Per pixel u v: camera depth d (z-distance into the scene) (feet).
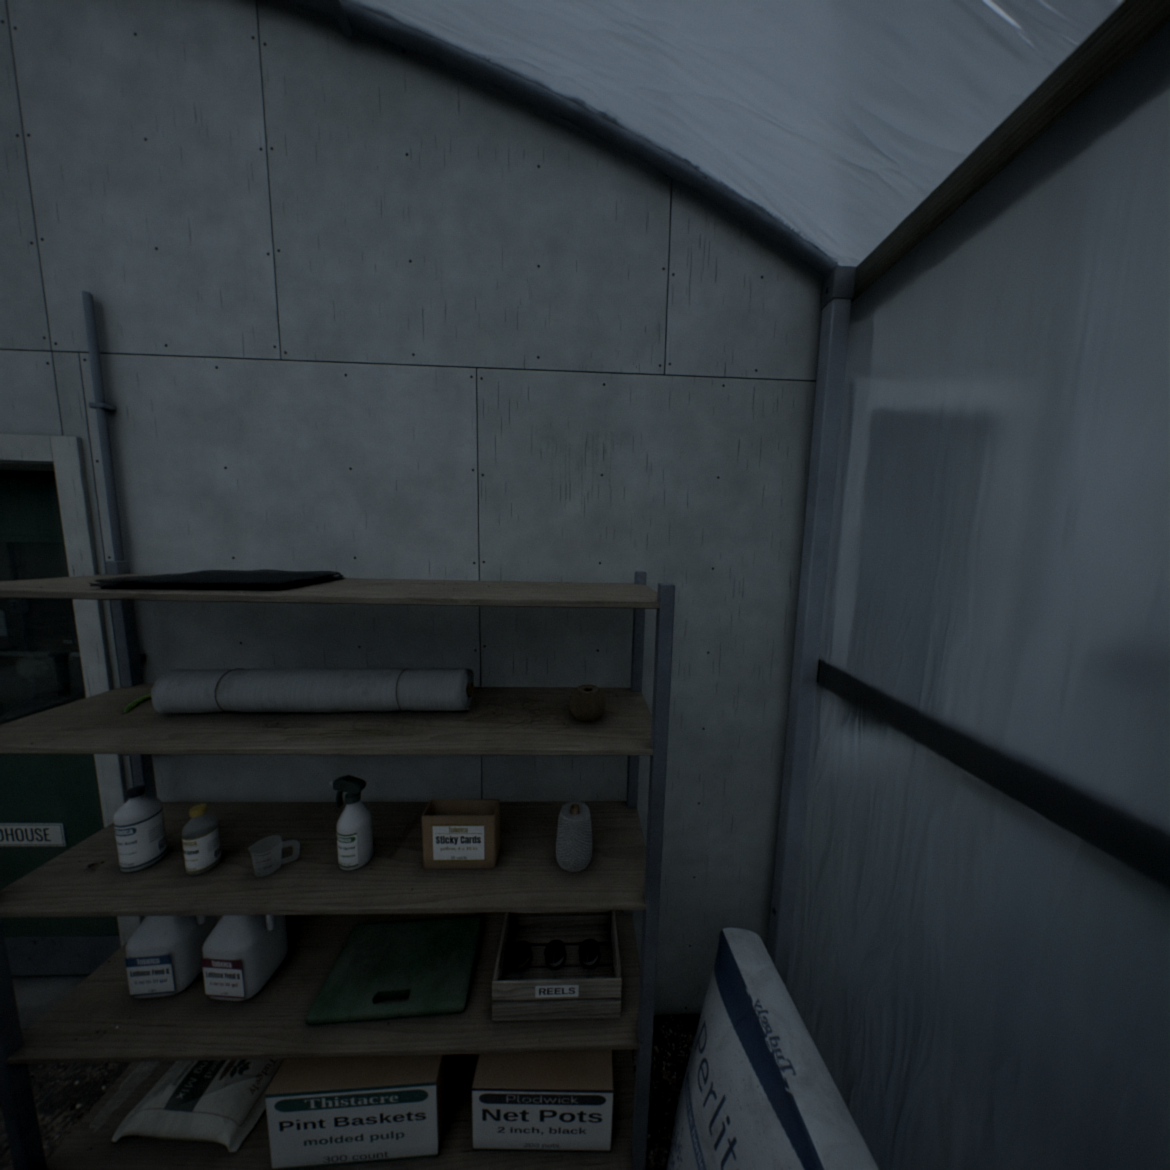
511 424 4.095
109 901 3.093
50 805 5.002
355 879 3.349
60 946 5.233
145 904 3.076
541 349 4.018
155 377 3.926
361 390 4.006
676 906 4.836
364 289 3.896
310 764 4.457
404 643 4.329
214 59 3.624
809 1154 2.500
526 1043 3.318
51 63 3.585
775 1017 3.200
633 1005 3.607
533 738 3.137
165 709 3.322
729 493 4.257
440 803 3.628
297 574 3.493
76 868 3.390
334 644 4.304
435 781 4.532
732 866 4.797
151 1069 4.081
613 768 4.589
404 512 4.163
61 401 3.923
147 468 4.024
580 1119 3.534
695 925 4.877
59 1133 3.915
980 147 2.633
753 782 4.673
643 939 3.243
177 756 4.393
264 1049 3.242
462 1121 3.762
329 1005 3.482
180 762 4.402
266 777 4.457
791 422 4.190
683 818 4.697
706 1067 3.328
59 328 3.845
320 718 3.404
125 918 4.560
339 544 4.179
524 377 4.045
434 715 3.511
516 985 3.433
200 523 4.106
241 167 3.735
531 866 3.522
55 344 3.859
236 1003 3.560
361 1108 3.419
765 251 3.981
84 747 2.863
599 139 3.810
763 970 3.581
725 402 4.142
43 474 4.533
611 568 4.309
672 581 4.350
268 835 3.822
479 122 3.758
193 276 3.831
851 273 3.836
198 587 2.911
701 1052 3.452
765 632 4.457
